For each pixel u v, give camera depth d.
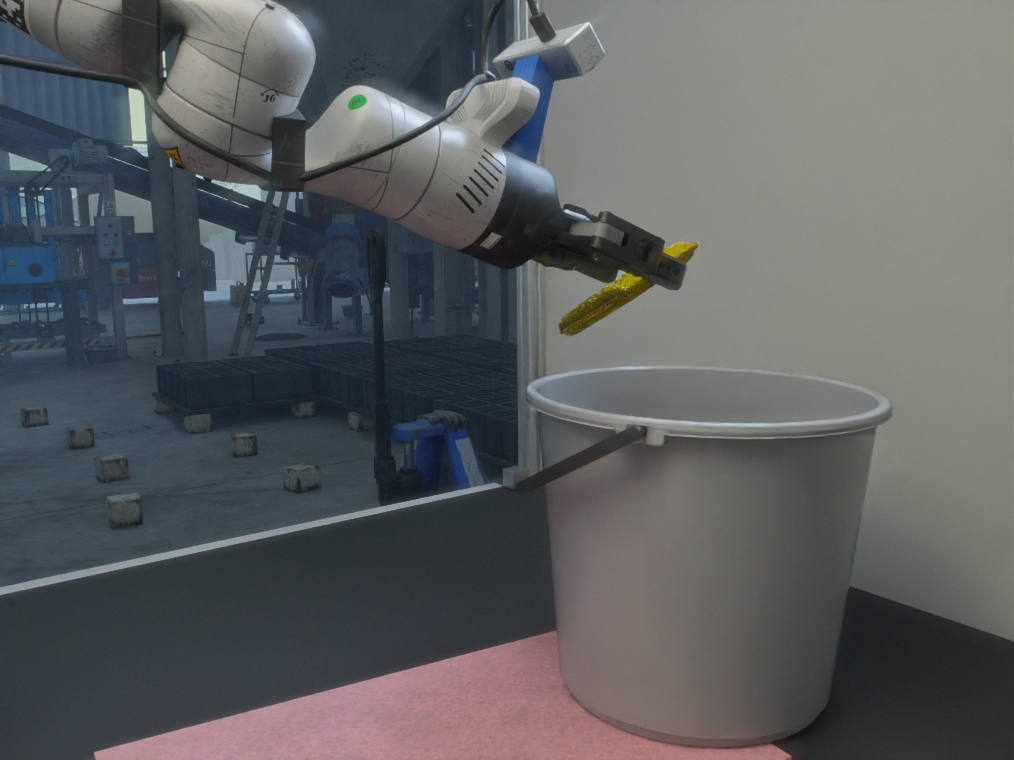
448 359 6.652
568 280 1.292
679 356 1.141
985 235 0.831
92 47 0.518
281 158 0.529
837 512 0.657
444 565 1.055
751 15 1.004
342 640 0.868
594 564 0.683
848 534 0.676
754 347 1.049
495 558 1.075
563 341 1.315
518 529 1.176
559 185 1.286
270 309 14.264
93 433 5.426
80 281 8.872
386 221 10.948
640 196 1.165
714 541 0.635
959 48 0.832
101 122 15.471
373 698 0.756
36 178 8.373
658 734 0.687
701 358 1.113
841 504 0.657
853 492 0.667
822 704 0.711
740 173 1.038
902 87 0.878
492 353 6.770
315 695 0.762
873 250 0.919
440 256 9.451
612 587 0.675
